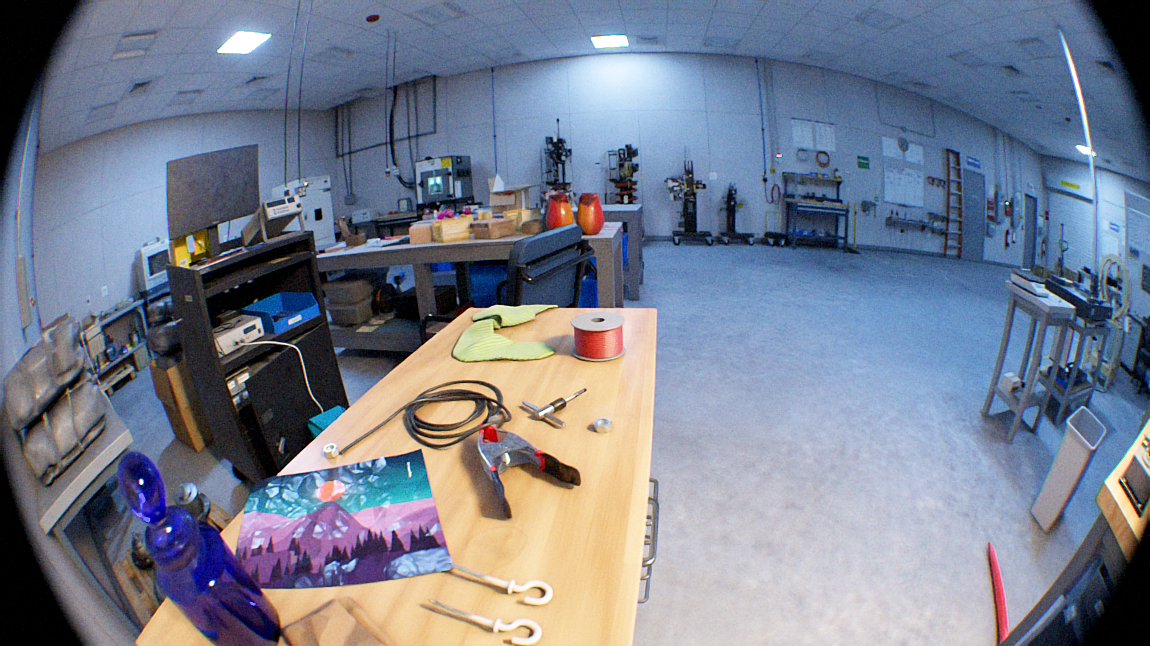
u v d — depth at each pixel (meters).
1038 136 3.474
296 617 0.232
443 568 0.334
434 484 0.459
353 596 0.281
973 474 1.223
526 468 0.493
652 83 6.690
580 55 6.693
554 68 6.848
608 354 0.777
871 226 6.747
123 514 0.802
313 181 5.994
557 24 4.943
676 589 1.167
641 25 5.043
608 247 2.367
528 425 0.585
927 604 0.733
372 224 8.424
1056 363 1.054
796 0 3.306
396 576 0.316
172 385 1.489
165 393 1.517
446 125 7.492
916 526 1.115
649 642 0.968
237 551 0.282
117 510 0.786
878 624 0.772
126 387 2.249
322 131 7.356
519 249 1.483
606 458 0.506
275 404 1.267
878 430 1.809
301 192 3.098
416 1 3.380
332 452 0.490
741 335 3.232
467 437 0.557
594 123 7.108
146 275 2.950
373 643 0.219
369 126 7.694
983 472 1.197
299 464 0.467
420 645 0.243
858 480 1.499
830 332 3.154
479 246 2.484
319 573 0.296
